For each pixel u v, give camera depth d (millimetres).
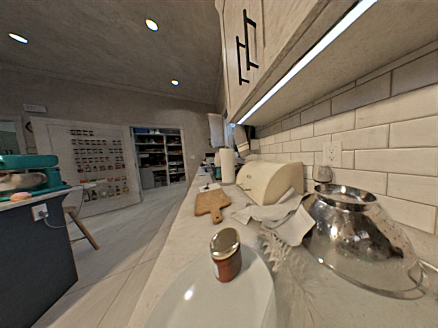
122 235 1486
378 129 310
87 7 1155
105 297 816
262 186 425
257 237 273
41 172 827
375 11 172
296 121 573
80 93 2113
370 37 213
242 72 450
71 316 725
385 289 156
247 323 132
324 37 203
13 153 2571
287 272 164
